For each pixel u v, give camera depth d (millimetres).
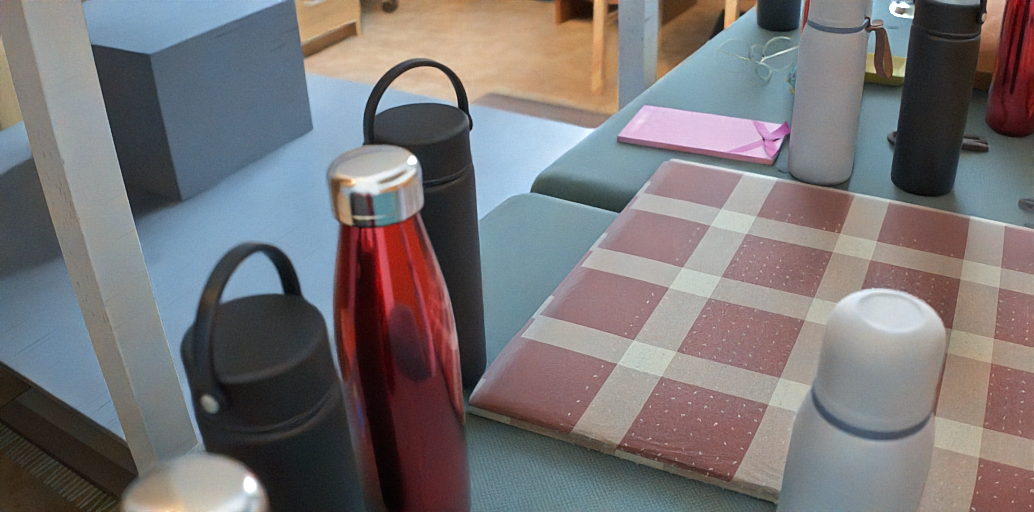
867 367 398
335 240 1355
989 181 1001
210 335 397
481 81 2547
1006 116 1085
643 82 1555
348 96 1847
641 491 632
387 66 2691
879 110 1181
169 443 846
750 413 669
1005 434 631
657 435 659
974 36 884
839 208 921
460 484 580
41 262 1338
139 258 766
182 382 1080
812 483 439
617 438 661
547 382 709
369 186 466
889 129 1128
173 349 1138
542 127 1670
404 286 495
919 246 856
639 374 714
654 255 859
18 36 634
